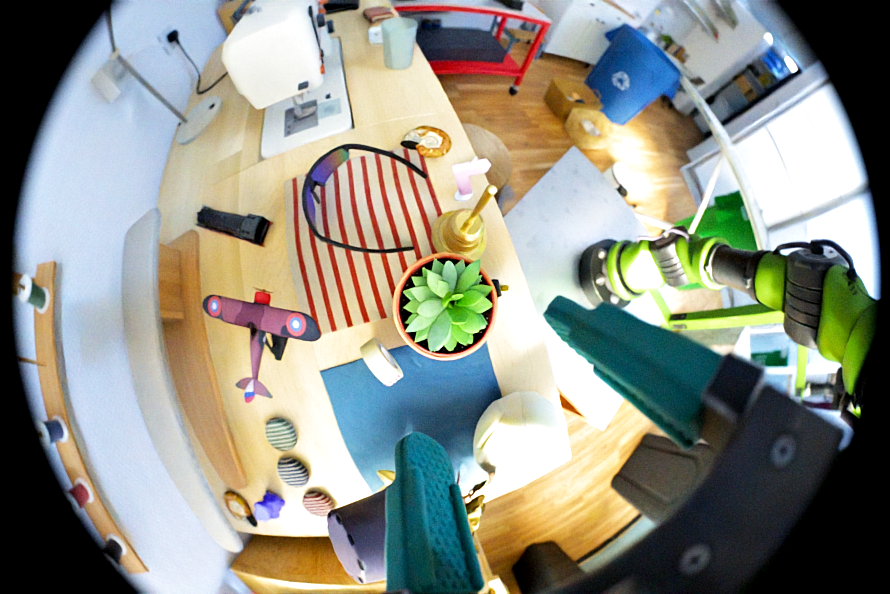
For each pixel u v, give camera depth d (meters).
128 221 0.178
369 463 0.260
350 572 0.105
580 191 0.556
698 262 0.218
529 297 0.330
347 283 0.295
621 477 0.972
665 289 0.565
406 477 0.072
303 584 0.128
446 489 0.077
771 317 0.166
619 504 1.006
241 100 0.311
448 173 0.342
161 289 0.191
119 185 0.142
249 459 0.228
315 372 0.272
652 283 0.366
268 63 0.170
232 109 0.305
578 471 1.015
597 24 1.035
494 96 1.321
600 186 0.574
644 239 0.369
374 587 0.149
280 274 0.283
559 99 1.246
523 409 0.234
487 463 0.215
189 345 0.227
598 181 0.576
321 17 0.177
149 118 0.178
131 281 0.142
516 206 0.515
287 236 0.291
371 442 0.267
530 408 0.232
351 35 0.378
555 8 1.015
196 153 0.280
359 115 0.338
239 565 0.116
